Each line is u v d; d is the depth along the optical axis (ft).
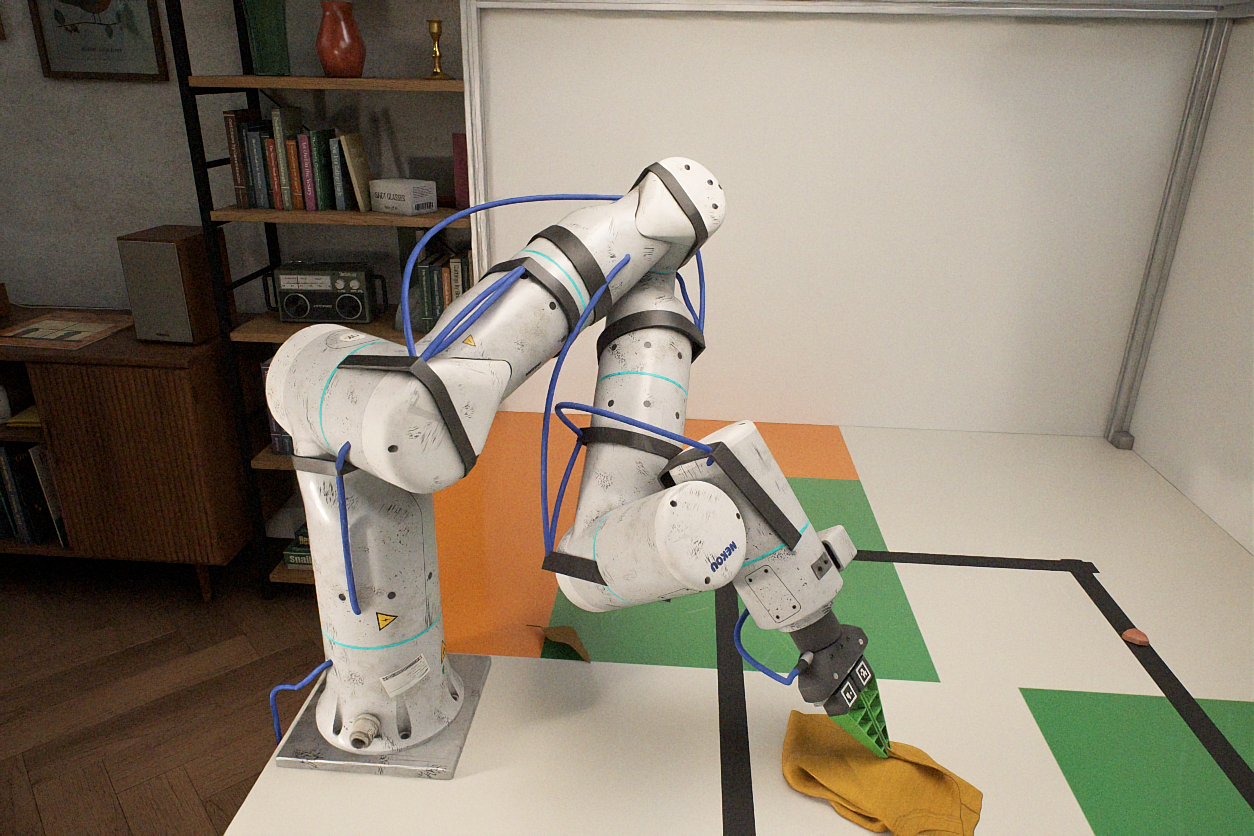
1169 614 3.848
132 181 8.434
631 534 2.604
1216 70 4.762
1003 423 5.724
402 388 2.349
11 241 8.765
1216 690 3.379
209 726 7.029
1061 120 5.005
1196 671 3.484
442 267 7.444
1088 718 3.220
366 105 7.993
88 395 7.569
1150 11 4.678
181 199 8.464
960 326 5.501
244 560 9.357
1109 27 4.808
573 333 2.820
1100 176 5.104
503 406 5.945
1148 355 5.380
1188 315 4.973
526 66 5.109
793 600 2.706
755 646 3.587
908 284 5.426
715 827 2.732
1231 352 4.569
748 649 3.568
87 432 7.720
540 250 2.837
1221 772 2.982
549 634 3.552
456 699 3.159
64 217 8.626
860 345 5.596
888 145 5.126
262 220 7.217
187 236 7.559
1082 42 4.846
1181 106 4.931
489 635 3.626
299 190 7.303
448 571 4.076
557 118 5.207
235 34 7.848
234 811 6.241
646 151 5.241
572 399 5.887
